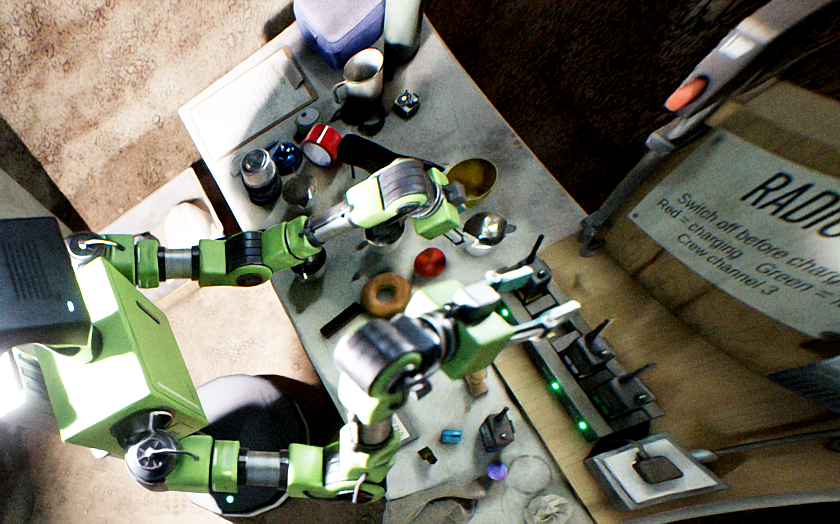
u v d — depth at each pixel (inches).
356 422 23.42
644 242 34.04
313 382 74.96
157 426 33.24
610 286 36.63
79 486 90.07
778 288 30.20
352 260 45.91
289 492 31.77
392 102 46.66
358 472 27.88
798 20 24.85
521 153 41.25
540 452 37.40
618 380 31.29
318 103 49.92
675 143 29.39
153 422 32.57
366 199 31.13
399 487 41.19
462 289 20.21
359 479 28.88
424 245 43.42
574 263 37.78
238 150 52.99
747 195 29.13
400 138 45.79
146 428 32.24
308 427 67.47
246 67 54.33
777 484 32.40
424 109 45.26
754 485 32.59
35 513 93.23
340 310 45.62
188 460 31.58
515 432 38.32
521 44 60.16
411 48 45.45
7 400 33.32
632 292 36.09
